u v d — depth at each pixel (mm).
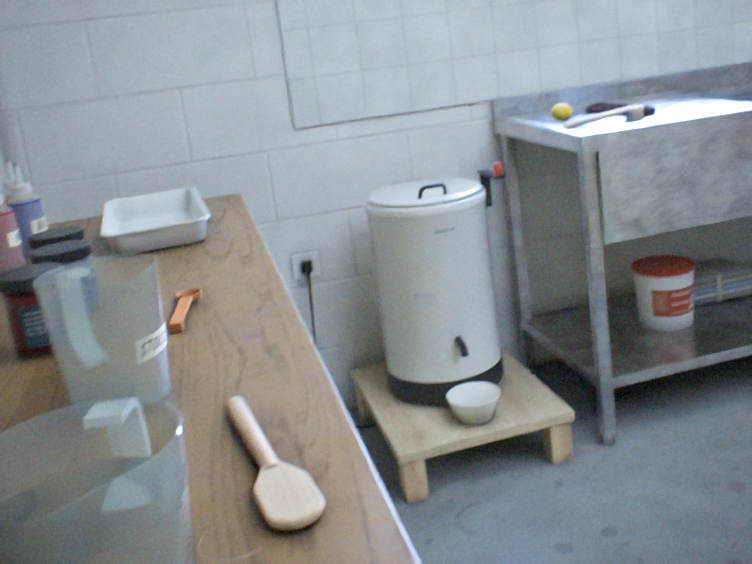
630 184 2248
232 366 884
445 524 2100
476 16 2708
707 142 2293
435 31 2679
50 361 964
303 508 579
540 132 2426
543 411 2313
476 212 2361
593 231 2257
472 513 2134
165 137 2509
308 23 2564
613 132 2202
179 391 835
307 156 2636
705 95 2879
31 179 2425
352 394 2806
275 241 2651
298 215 2658
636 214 2267
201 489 643
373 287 2766
